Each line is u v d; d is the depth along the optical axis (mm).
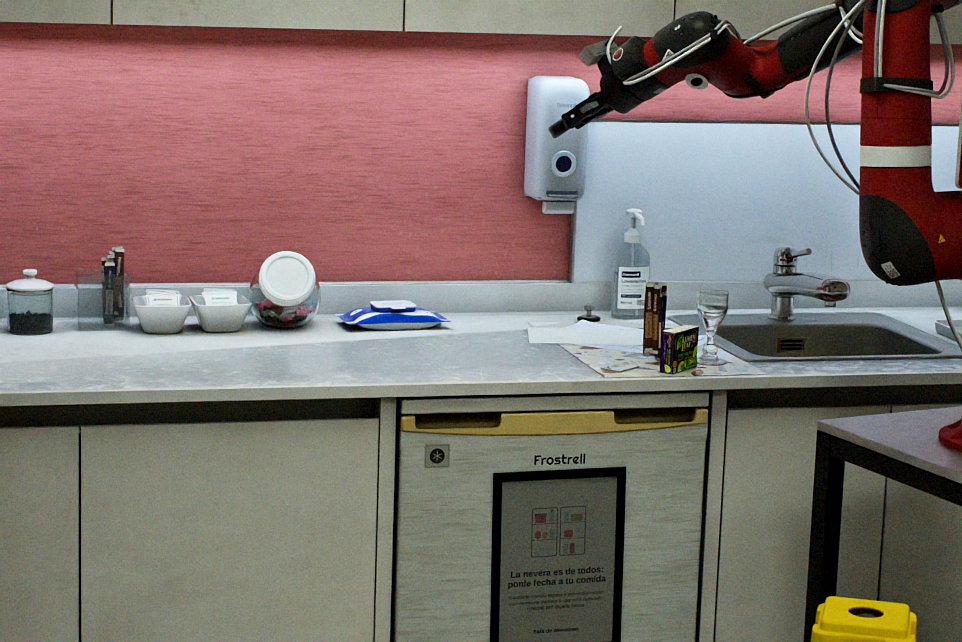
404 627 3456
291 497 3377
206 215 3863
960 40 3835
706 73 3336
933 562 3706
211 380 3347
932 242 3036
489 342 3742
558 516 3489
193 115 3823
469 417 3454
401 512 3418
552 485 3476
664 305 3605
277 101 3858
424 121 3937
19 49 3722
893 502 3664
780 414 3576
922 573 3705
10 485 3255
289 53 3848
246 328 3791
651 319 3596
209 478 3336
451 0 3575
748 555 3609
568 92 3883
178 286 3858
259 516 3369
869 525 3660
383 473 3410
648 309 3592
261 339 3695
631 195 4054
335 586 3424
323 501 3392
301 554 3399
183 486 3327
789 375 3549
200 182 3849
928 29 3013
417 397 3402
